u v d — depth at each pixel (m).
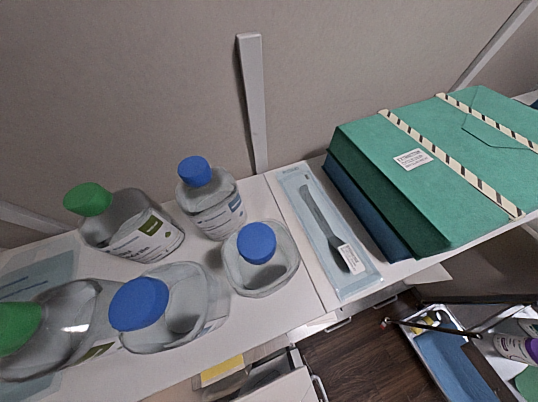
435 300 1.402
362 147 0.240
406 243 0.221
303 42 0.210
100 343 0.151
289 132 0.319
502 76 0.406
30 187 0.237
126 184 0.287
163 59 0.179
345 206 0.315
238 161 0.333
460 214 0.184
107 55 0.163
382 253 0.268
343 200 0.322
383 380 1.309
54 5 0.133
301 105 0.281
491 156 0.225
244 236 0.141
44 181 0.237
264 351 0.742
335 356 1.390
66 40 0.148
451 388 1.088
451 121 0.264
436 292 1.373
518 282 0.905
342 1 0.191
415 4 0.219
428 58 0.292
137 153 0.251
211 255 0.277
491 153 0.227
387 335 1.447
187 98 0.216
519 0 0.264
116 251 0.202
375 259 0.265
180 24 0.163
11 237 0.293
